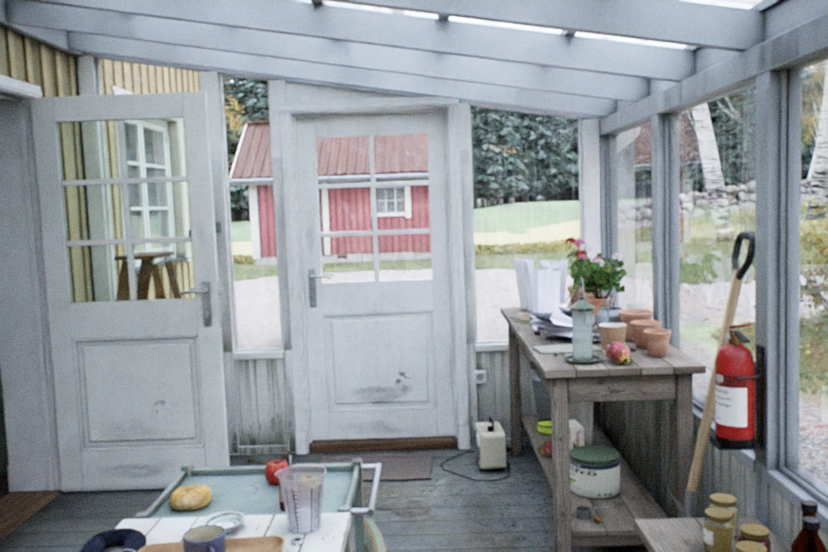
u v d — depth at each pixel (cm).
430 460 425.2
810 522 163.2
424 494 379.0
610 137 428.8
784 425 225.9
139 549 160.7
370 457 434.7
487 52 292.6
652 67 292.1
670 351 295.3
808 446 428.8
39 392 399.4
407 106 429.0
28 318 396.0
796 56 201.3
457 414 445.6
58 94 411.1
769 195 221.3
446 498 372.8
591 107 411.5
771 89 218.6
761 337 229.2
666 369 269.3
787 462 226.8
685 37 232.6
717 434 231.9
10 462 403.1
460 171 431.8
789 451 226.5
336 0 235.3
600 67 292.4
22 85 374.6
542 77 351.8
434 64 352.1
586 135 430.2
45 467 403.0
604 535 279.4
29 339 397.0
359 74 412.1
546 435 393.5
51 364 397.9
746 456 242.5
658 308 331.4
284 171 433.5
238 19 293.1
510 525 339.4
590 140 430.4
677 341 332.3
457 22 291.8
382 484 394.5
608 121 407.8
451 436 454.0
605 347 292.8
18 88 369.9
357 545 224.3
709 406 248.5
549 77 351.8
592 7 232.3
